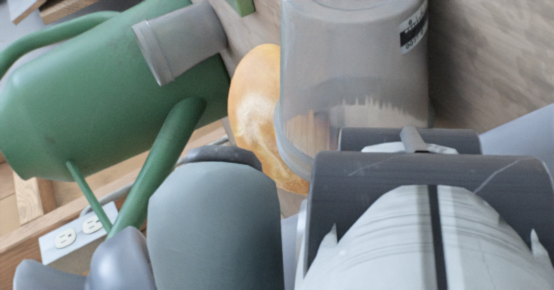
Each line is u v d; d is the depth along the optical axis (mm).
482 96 234
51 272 123
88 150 698
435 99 271
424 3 221
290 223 129
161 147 670
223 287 61
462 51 233
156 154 665
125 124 696
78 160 701
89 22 840
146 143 729
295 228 126
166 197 62
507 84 216
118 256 114
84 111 680
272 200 64
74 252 867
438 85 262
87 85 681
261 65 399
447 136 79
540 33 188
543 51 190
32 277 116
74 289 118
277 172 408
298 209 708
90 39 706
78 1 1324
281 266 66
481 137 137
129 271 110
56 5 1338
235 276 61
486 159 52
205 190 61
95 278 113
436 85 264
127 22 708
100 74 683
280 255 65
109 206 915
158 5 714
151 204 64
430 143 78
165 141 674
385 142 79
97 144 698
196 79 700
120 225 620
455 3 222
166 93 696
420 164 52
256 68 401
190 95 705
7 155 695
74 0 1329
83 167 712
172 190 62
